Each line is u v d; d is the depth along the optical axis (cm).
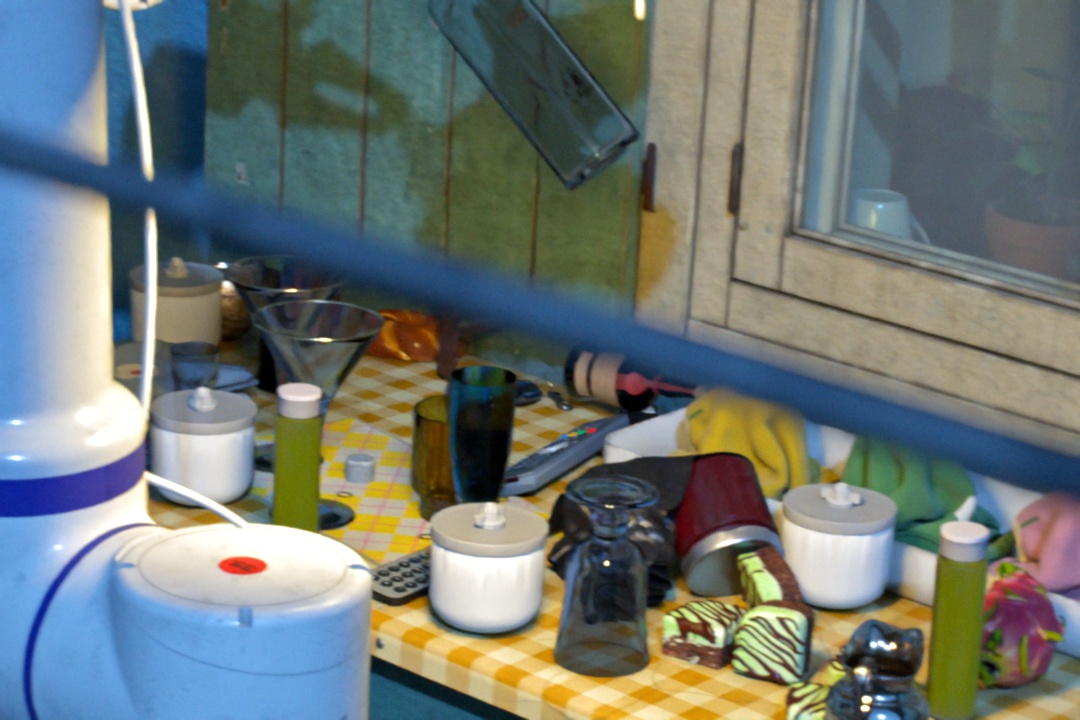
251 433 264.5
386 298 322.0
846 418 17.0
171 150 340.1
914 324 273.3
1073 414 263.9
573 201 289.2
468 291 18.8
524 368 310.6
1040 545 252.7
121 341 310.1
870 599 249.4
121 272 350.3
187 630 175.4
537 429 290.7
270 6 307.6
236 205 20.1
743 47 279.8
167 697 177.2
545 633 243.0
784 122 278.4
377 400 296.4
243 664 175.7
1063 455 16.2
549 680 234.2
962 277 270.1
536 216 292.5
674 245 289.6
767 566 244.4
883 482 261.2
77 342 185.4
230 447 262.3
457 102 295.3
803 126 278.5
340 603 178.1
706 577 249.3
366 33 300.6
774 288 283.2
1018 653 233.3
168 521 262.3
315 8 303.9
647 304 293.4
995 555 261.4
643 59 281.7
